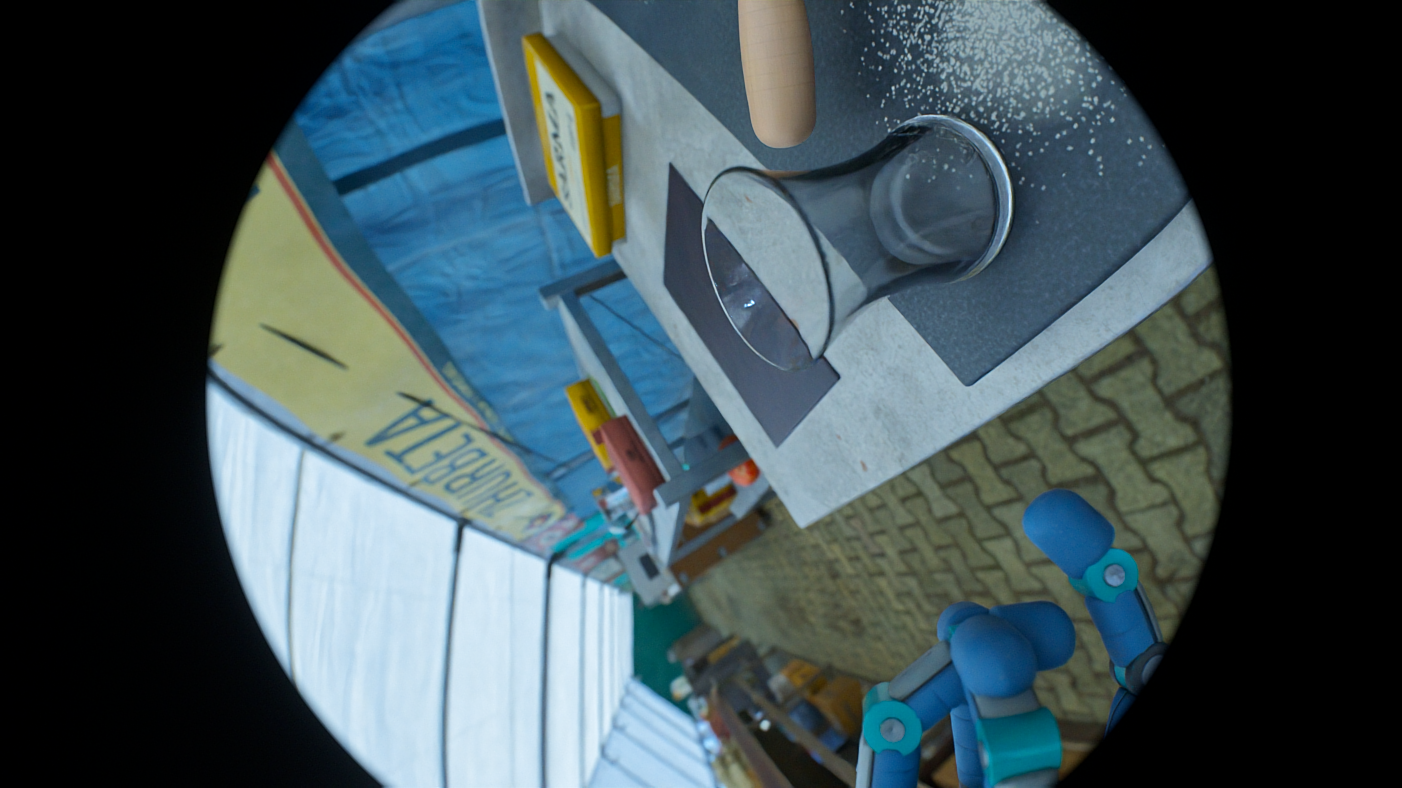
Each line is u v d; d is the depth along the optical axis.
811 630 3.864
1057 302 0.142
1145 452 0.876
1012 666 0.084
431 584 1.767
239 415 0.835
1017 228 0.142
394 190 0.774
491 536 2.420
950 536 1.628
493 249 1.045
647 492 0.750
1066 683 1.372
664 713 12.095
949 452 1.442
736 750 3.630
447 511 1.894
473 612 2.170
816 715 5.635
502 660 2.455
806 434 0.397
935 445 0.262
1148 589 0.973
